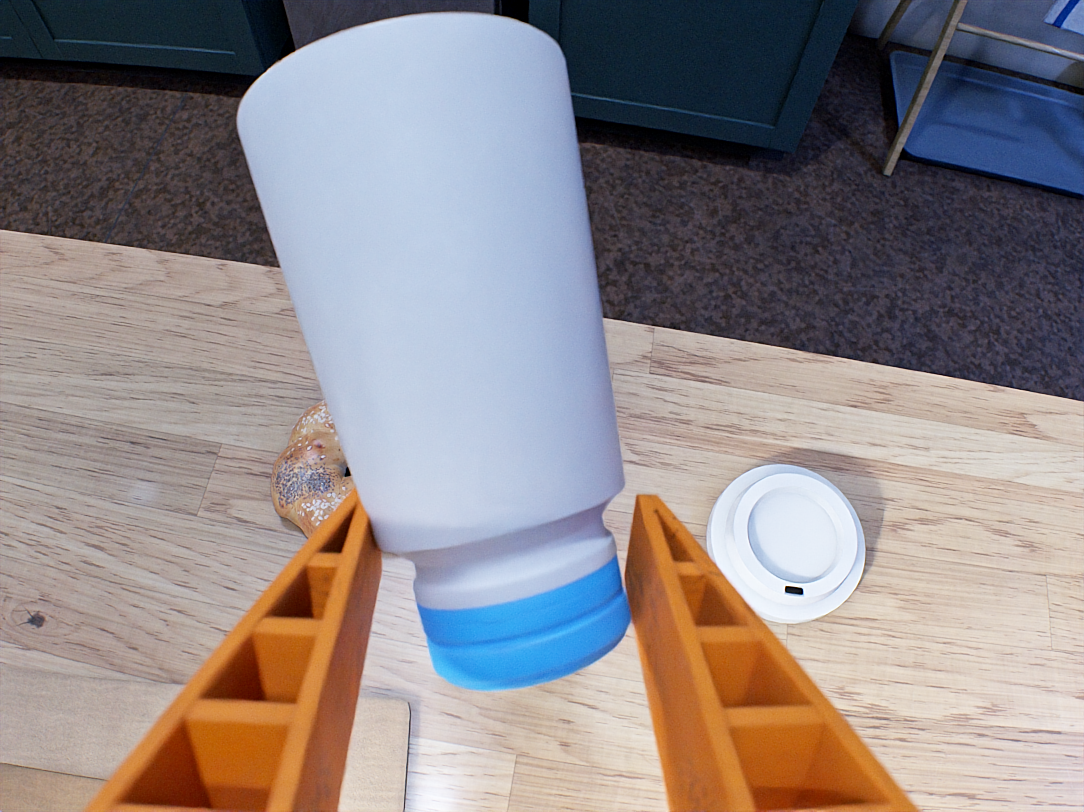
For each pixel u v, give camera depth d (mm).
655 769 344
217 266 451
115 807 74
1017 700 364
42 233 1555
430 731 346
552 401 120
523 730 348
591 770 342
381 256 113
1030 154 1829
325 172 113
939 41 1494
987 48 1943
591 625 127
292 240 121
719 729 92
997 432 432
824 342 1539
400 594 373
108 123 1704
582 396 125
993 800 342
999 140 1842
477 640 124
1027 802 342
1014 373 1536
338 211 114
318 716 90
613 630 131
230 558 375
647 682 127
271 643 103
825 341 1540
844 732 93
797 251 1638
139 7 1509
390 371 116
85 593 362
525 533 121
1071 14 1412
